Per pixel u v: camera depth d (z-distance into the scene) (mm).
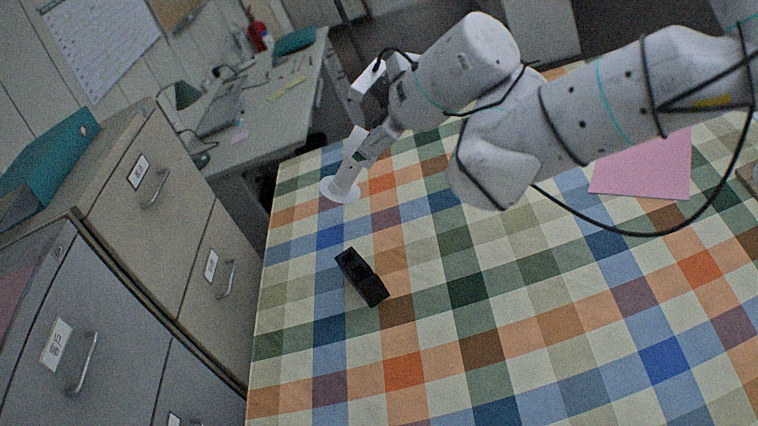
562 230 970
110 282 811
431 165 1288
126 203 925
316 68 2451
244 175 2360
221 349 1102
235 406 1067
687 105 409
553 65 3157
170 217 1071
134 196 958
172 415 842
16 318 563
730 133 973
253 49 3604
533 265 933
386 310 981
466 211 1114
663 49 409
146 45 2160
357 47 1318
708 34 2832
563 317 822
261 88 2533
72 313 689
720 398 585
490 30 621
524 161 553
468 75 630
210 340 1072
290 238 1267
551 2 2919
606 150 501
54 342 624
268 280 1174
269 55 2950
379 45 4464
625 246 879
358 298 1032
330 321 1009
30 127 1319
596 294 829
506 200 603
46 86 1425
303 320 1037
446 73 645
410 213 1176
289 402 885
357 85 745
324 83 2803
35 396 544
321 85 2409
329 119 2954
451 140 1342
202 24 2838
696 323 699
